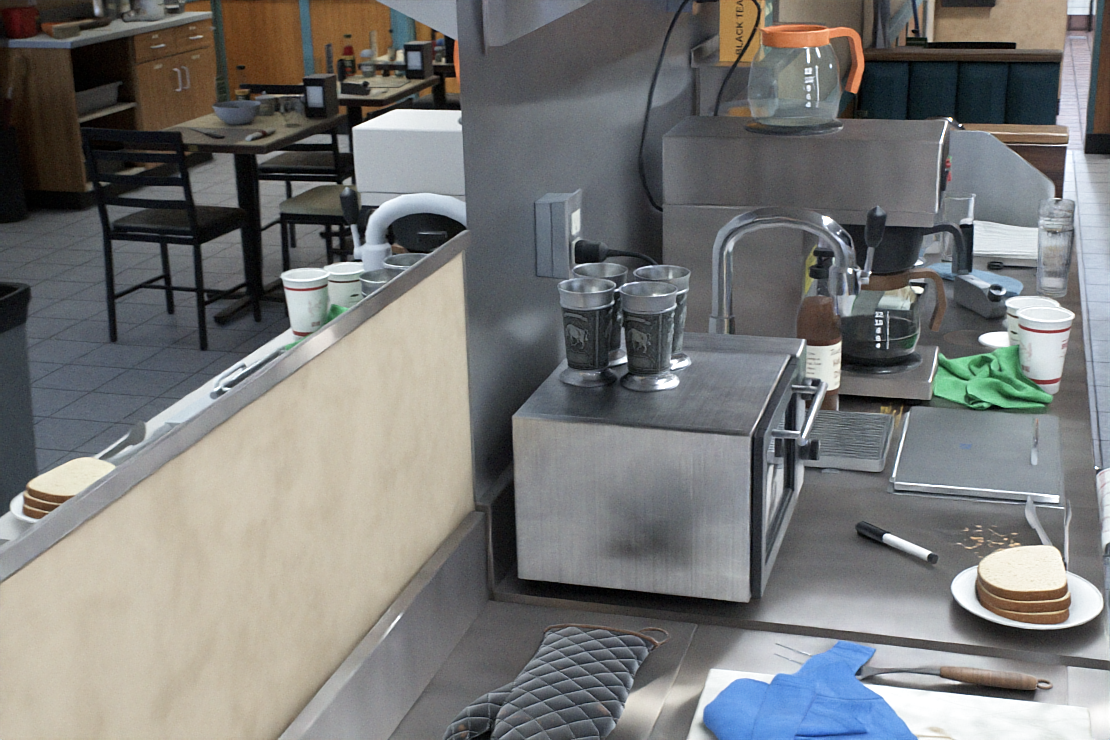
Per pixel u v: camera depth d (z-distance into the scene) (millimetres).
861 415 2482
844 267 2316
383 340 1629
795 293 2578
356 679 1558
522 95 2013
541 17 1817
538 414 1908
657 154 2786
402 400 1692
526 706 1651
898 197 2482
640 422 1872
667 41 2711
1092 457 2355
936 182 2458
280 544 1426
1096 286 6556
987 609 1873
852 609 1908
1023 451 2341
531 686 1689
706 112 3065
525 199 2055
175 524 1242
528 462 1917
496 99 1915
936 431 2428
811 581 1983
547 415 1903
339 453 1540
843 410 2574
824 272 2477
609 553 1925
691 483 1864
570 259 2105
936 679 1745
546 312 2183
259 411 1368
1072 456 2360
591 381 2000
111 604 1160
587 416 1897
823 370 2508
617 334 2076
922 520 2152
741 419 1873
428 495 1789
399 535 1710
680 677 1762
